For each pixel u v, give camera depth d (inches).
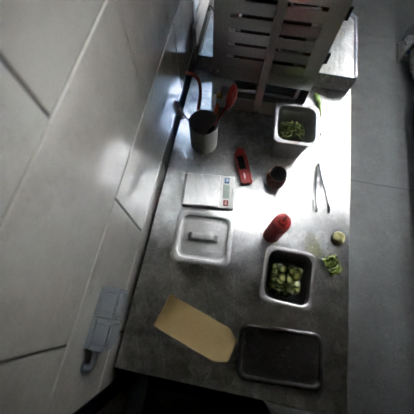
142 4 24.65
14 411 16.82
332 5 29.68
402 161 82.16
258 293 37.32
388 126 86.48
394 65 95.18
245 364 34.13
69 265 20.15
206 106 48.05
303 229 40.41
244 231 40.32
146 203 37.31
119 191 27.16
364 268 71.28
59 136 16.41
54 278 18.50
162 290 37.46
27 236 15.16
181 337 35.39
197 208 41.55
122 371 39.99
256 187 42.73
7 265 14.06
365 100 89.99
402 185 79.44
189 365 34.34
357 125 86.60
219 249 33.67
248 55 37.32
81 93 17.85
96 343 25.10
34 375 18.18
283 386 33.23
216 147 45.19
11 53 12.12
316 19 31.32
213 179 41.99
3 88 12.02
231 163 44.17
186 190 41.36
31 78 13.48
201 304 36.84
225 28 34.36
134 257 36.38
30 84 13.48
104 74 20.31
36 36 13.34
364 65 95.20
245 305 36.79
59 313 19.91
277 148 41.92
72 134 17.68
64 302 20.34
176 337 35.39
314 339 35.08
